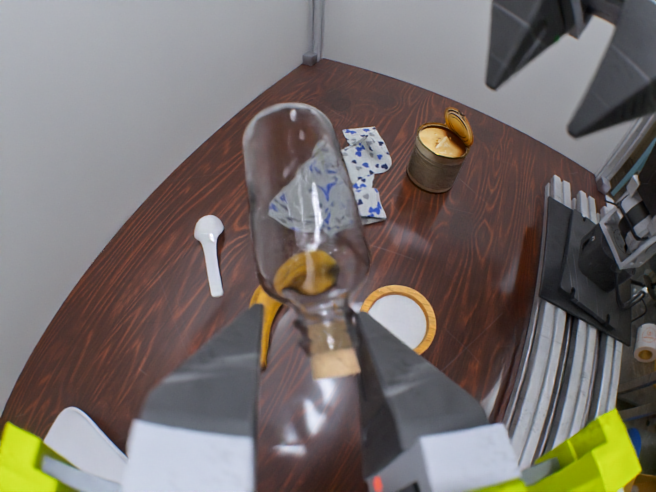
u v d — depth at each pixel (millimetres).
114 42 280
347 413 333
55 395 303
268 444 310
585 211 456
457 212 485
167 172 498
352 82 669
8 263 262
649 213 247
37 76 208
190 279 409
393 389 79
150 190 478
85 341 350
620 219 293
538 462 70
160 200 476
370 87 661
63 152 293
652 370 898
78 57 246
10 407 274
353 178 502
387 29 594
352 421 328
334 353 93
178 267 417
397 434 66
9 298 273
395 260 436
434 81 647
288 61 657
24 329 308
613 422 53
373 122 590
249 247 438
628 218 277
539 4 65
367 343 100
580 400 293
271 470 294
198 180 499
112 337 358
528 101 557
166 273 411
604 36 342
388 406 75
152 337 364
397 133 577
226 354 82
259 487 283
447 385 82
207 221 429
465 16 486
